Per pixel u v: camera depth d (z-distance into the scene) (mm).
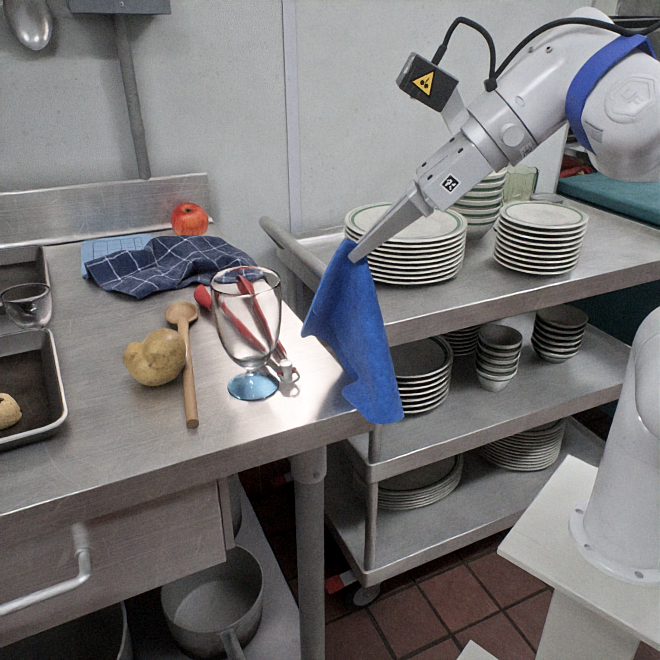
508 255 1219
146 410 686
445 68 1414
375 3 1273
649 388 501
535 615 1444
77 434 649
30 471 598
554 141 1664
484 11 1393
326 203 1437
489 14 1402
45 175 1146
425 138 1477
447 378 1297
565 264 1203
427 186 561
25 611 626
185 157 1243
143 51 1124
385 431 1270
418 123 1449
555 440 1580
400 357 1345
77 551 617
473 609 1455
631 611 627
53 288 978
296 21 1219
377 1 1273
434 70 524
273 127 1296
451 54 1405
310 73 1279
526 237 1175
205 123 1230
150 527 648
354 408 690
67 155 1147
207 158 1264
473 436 1243
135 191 1190
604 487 655
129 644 1026
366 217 1249
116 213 1193
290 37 1225
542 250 1174
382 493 1446
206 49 1169
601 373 1474
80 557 614
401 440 1244
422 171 611
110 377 747
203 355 794
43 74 1073
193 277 993
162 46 1134
